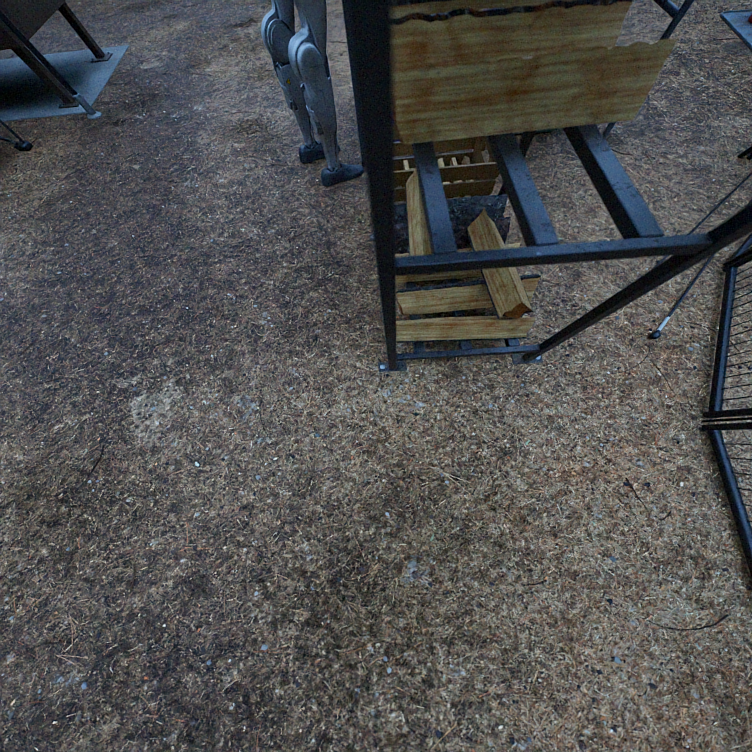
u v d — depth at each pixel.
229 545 0.617
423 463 0.657
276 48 0.798
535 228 0.315
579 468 0.633
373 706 0.503
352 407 0.722
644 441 0.647
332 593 0.571
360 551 0.597
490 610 0.545
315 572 0.587
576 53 0.321
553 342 0.600
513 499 0.617
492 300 0.606
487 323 0.611
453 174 0.789
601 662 0.507
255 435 0.709
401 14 0.411
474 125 0.375
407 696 0.505
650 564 0.558
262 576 0.590
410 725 0.491
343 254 0.928
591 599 0.542
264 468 0.676
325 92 0.794
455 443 0.671
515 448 0.658
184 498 0.661
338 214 1.003
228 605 0.574
